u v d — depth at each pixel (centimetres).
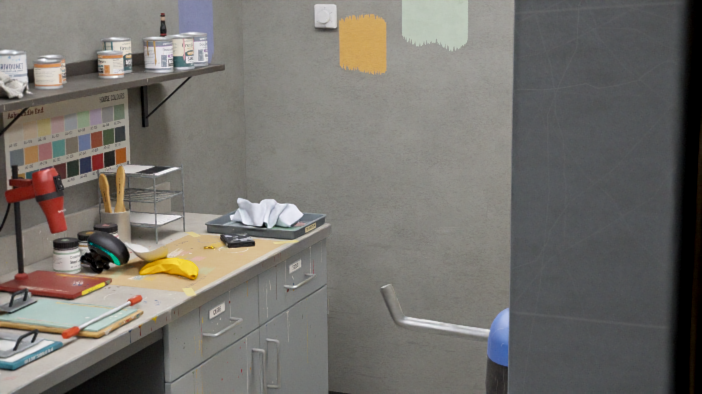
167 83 407.1
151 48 361.3
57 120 350.9
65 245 327.1
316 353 388.3
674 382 21.5
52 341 266.6
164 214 379.6
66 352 264.2
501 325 45.3
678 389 22.1
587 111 20.6
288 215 377.2
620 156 20.5
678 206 20.5
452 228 438.1
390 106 438.6
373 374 460.6
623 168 20.6
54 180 308.4
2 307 287.8
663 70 20.0
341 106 445.8
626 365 21.2
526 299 21.6
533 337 21.7
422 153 437.3
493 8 418.1
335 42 442.2
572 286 21.3
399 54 433.8
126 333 279.5
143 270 327.4
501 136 425.2
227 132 449.2
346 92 444.1
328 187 453.6
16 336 267.3
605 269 21.0
